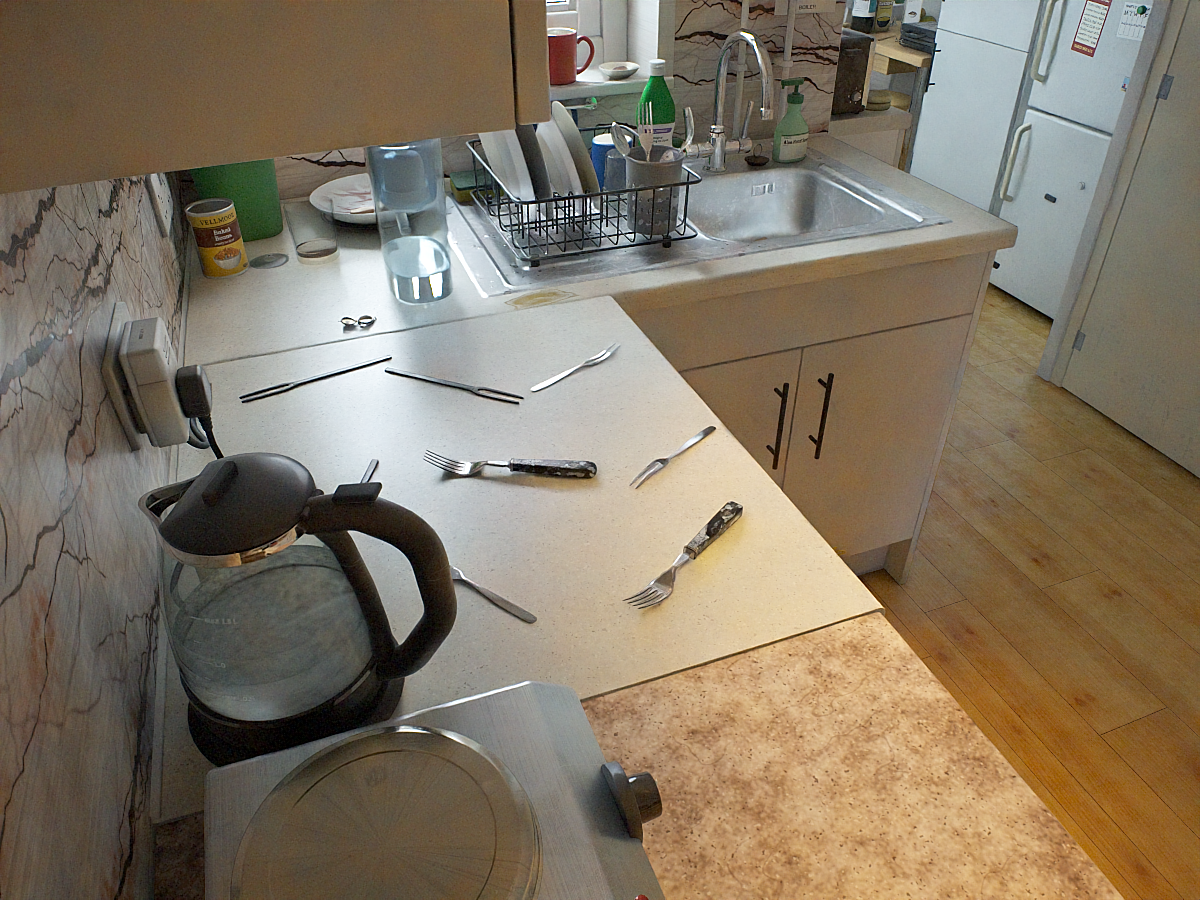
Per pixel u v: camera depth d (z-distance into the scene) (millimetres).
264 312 1264
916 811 605
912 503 1894
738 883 565
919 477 1851
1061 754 1664
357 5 383
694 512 876
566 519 870
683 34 1733
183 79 375
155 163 390
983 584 2052
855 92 2072
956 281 1568
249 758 627
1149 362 2438
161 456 910
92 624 575
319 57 389
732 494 899
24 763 424
